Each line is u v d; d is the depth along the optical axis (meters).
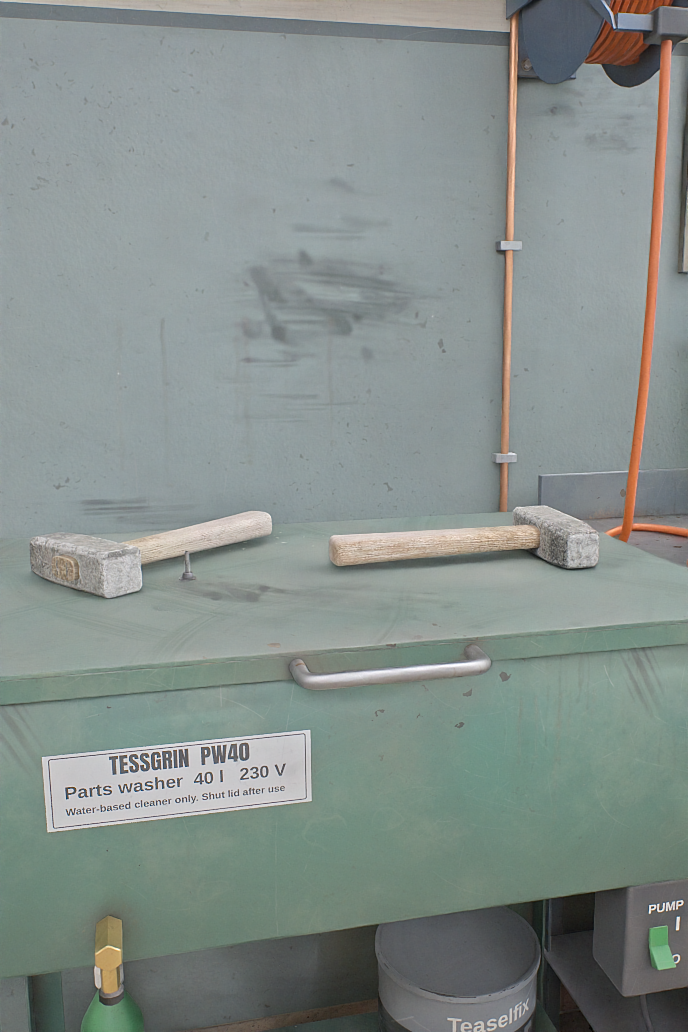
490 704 0.780
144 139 1.233
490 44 1.308
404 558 0.966
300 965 1.507
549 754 0.801
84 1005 1.438
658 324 1.439
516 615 0.815
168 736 0.724
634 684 0.807
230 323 1.300
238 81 1.245
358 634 0.768
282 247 1.296
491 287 1.371
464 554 1.033
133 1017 1.112
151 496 1.319
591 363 1.427
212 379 1.308
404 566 0.984
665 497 1.460
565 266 1.390
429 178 1.323
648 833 0.838
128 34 1.206
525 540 0.997
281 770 0.749
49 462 1.281
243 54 1.240
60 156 1.215
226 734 0.734
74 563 0.887
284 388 1.332
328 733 0.753
